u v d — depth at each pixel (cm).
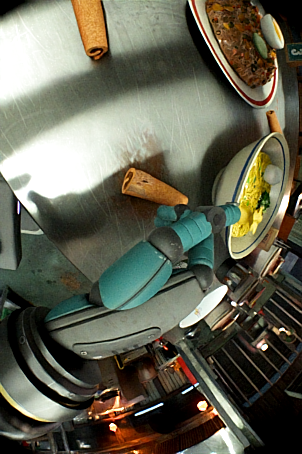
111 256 17.1
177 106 12.1
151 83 10.0
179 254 6.1
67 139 9.8
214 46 8.1
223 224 6.8
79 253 15.0
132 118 11.2
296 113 23.1
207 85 11.9
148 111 11.3
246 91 12.2
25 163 9.1
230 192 12.5
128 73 8.9
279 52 11.6
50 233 12.6
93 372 5.1
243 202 15.7
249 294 32.0
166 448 81.1
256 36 6.0
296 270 448.3
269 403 103.2
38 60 5.6
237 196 11.4
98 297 5.5
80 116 9.4
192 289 5.7
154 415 142.0
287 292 53.3
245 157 11.2
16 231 33.6
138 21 6.1
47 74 6.5
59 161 10.4
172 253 6.0
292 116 22.5
